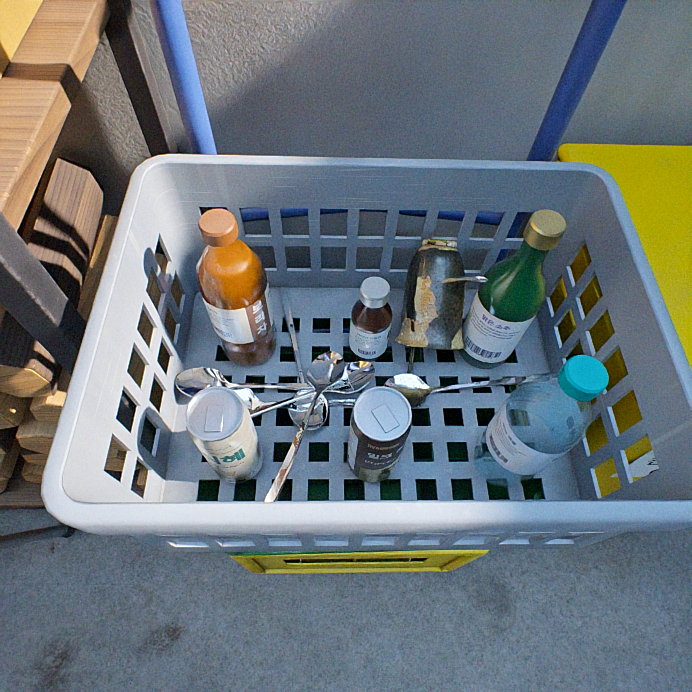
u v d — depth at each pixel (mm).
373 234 901
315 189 500
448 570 959
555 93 462
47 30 483
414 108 689
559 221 423
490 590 972
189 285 604
